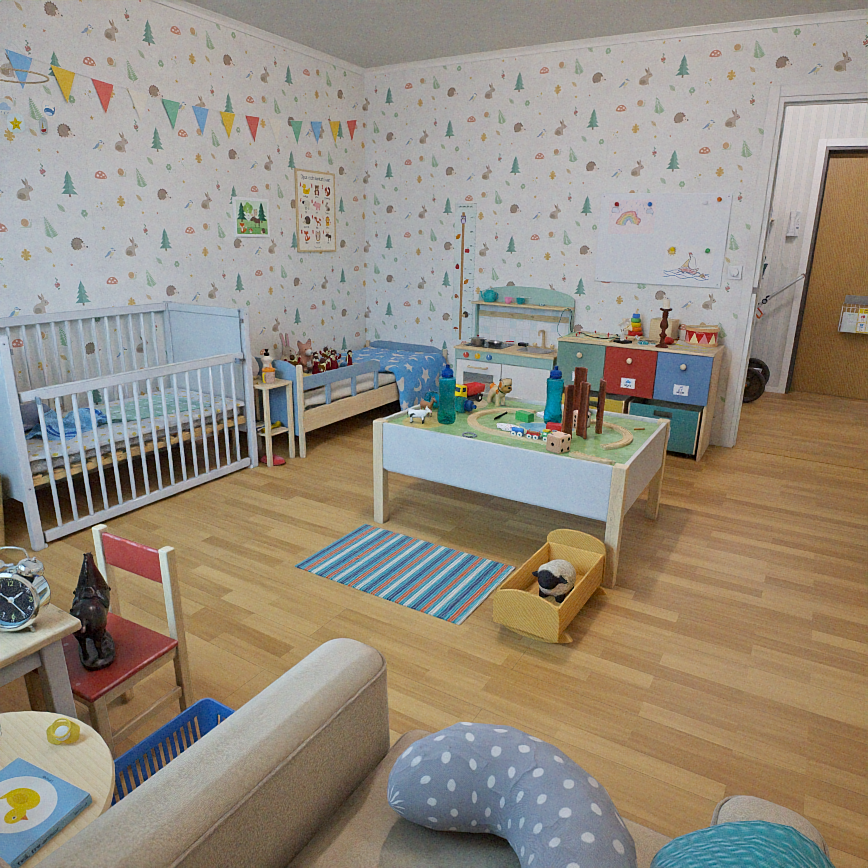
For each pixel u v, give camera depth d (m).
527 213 4.362
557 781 0.806
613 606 2.247
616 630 2.106
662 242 3.954
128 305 3.413
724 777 1.514
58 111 2.916
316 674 0.957
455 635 2.064
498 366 4.356
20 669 1.160
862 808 1.421
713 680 1.864
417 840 0.871
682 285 3.957
